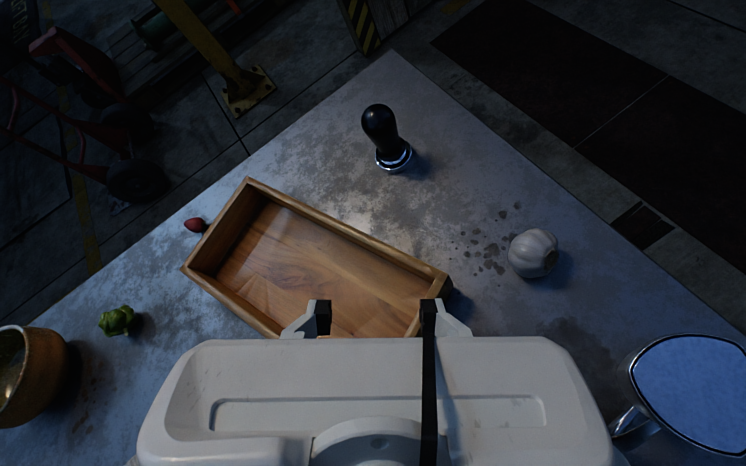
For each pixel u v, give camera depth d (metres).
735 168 1.134
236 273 0.479
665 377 0.239
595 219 0.381
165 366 0.466
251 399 0.159
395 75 0.552
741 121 1.185
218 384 0.165
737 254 1.043
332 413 0.155
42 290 1.881
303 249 0.462
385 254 0.388
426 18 1.837
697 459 0.285
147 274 0.540
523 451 0.137
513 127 1.434
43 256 1.991
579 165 1.291
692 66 1.313
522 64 1.540
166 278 0.526
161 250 0.552
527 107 1.448
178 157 1.986
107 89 2.170
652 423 0.248
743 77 1.243
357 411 0.155
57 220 2.085
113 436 0.448
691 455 0.287
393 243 0.440
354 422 0.135
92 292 0.560
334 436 0.133
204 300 0.490
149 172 1.759
